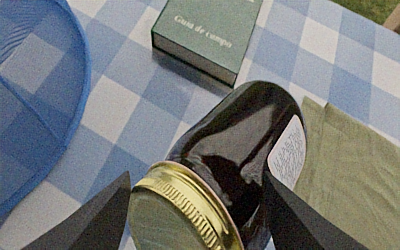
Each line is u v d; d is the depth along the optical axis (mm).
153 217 123
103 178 274
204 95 330
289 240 98
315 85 358
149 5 382
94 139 290
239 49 332
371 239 272
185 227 108
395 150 317
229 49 330
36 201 257
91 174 274
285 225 101
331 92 356
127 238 253
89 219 88
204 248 102
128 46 347
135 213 135
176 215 107
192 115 316
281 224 104
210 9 355
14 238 242
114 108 308
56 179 268
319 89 356
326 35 400
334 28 409
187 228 105
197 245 107
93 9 366
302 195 284
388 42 411
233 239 111
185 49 330
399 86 375
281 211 104
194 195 110
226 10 358
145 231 136
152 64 340
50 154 264
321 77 365
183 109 318
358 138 320
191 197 109
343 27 412
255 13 362
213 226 106
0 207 243
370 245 269
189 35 332
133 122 303
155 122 307
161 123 307
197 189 113
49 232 82
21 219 249
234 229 111
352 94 359
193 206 107
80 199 263
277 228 108
